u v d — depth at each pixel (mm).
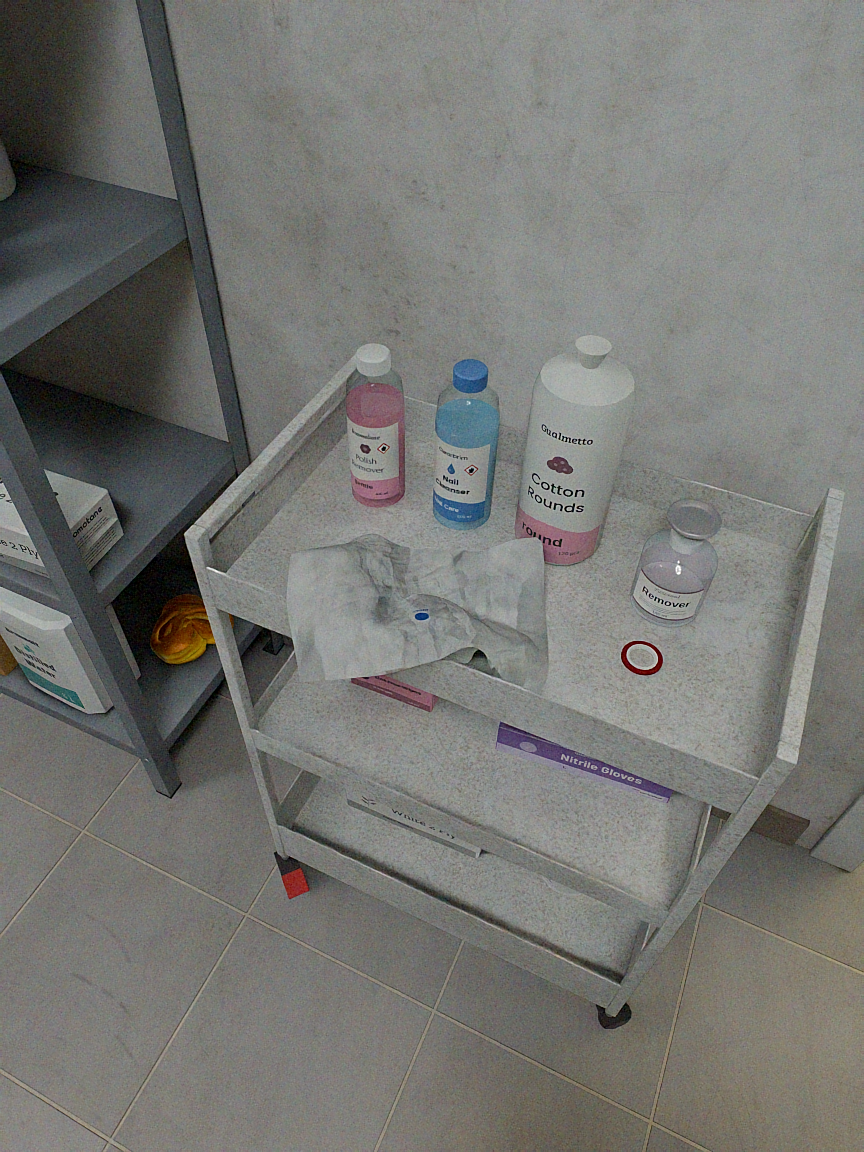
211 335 1108
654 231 803
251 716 994
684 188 764
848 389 828
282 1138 1108
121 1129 1112
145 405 1342
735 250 782
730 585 848
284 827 1202
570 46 724
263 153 929
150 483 1219
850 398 833
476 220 874
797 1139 1119
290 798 1256
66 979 1237
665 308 851
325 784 1353
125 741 1355
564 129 774
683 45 688
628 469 906
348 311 1031
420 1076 1160
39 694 1413
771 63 671
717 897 1340
